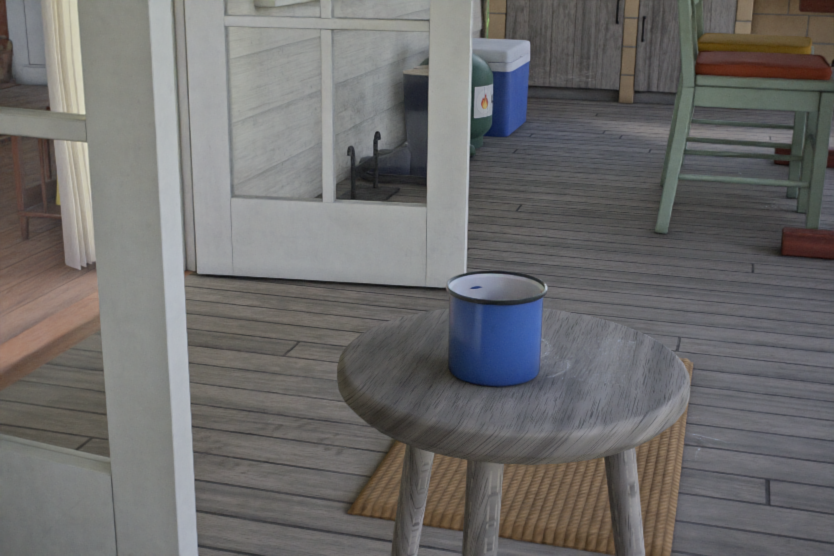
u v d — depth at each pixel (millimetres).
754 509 1776
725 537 1693
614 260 3077
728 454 1959
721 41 3785
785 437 2027
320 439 1995
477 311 969
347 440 1993
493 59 4725
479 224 3424
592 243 3237
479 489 959
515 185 3937
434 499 1760
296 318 2598
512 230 3362
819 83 3114
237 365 2321
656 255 3128
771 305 2729
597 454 920
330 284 2843
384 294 2773
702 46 3791
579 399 966
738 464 1923
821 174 3180
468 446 909
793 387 2246
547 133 4914
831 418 2107
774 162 4331
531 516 1714
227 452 1942
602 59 5728
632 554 1131
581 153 4497
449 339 1008
